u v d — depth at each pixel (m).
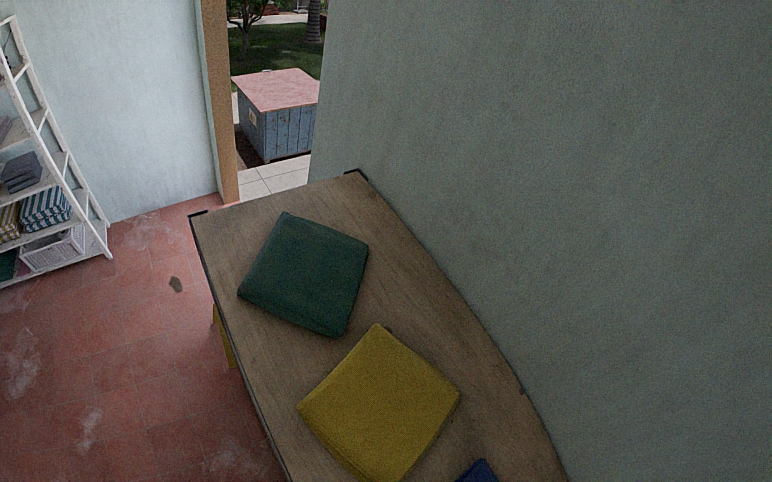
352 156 0.608
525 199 0.278
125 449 1.410
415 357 0.343
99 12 1.272
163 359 1.793
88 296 2.051
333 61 0.544
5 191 1.540
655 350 0.119
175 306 2.038
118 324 1.927
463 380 0.333
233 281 0.432
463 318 0.391
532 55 0.204
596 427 0.183
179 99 1.942
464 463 0.263
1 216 1.686
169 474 1.344
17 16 1.029
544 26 0.174
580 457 0.196
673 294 0.103
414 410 0.299
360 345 0.354
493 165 0.309
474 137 0.322
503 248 0.328
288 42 5.935
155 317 1.978
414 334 0.379
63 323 1.896
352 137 0.584
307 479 0.269
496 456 0.260
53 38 1.249
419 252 0.468
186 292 2.111
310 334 0.383
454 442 0.282
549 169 0.237
